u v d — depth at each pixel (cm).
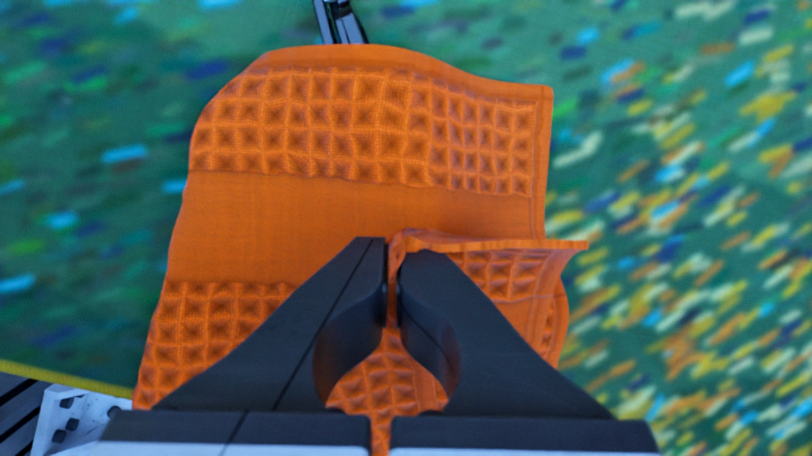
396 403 19.0
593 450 8.1
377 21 19.7
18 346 20.0
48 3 18.6
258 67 18.4
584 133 21.0
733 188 21.8
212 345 19.8
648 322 22.2
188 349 19.6
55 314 19.9
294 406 9.7
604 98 20.9
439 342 12.4
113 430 8.3
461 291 12.6
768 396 23.2
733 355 22.8
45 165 19.3
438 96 17.7
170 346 19.4
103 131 19.3
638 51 20.8
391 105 16.6
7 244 19.5
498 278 16.7
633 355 22.4
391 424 8.5
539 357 10.9
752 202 22.0
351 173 17.7
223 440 8.2
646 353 22.4
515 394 10.1
